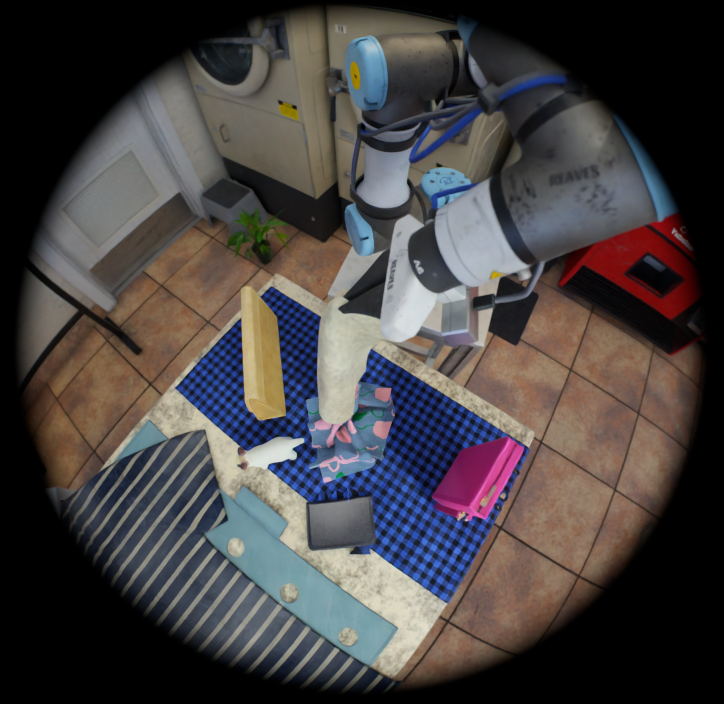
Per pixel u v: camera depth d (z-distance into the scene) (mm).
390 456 530
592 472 1313
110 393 1471
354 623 424
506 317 1636
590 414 1426
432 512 494
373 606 437
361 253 512
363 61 261
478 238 177
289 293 669
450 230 188
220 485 511
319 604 436
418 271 219
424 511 495
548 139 136
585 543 1188
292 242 1861
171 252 1843
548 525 1229
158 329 1621
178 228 1891
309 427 542
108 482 498
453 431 548
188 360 1547
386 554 468
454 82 296
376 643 411
